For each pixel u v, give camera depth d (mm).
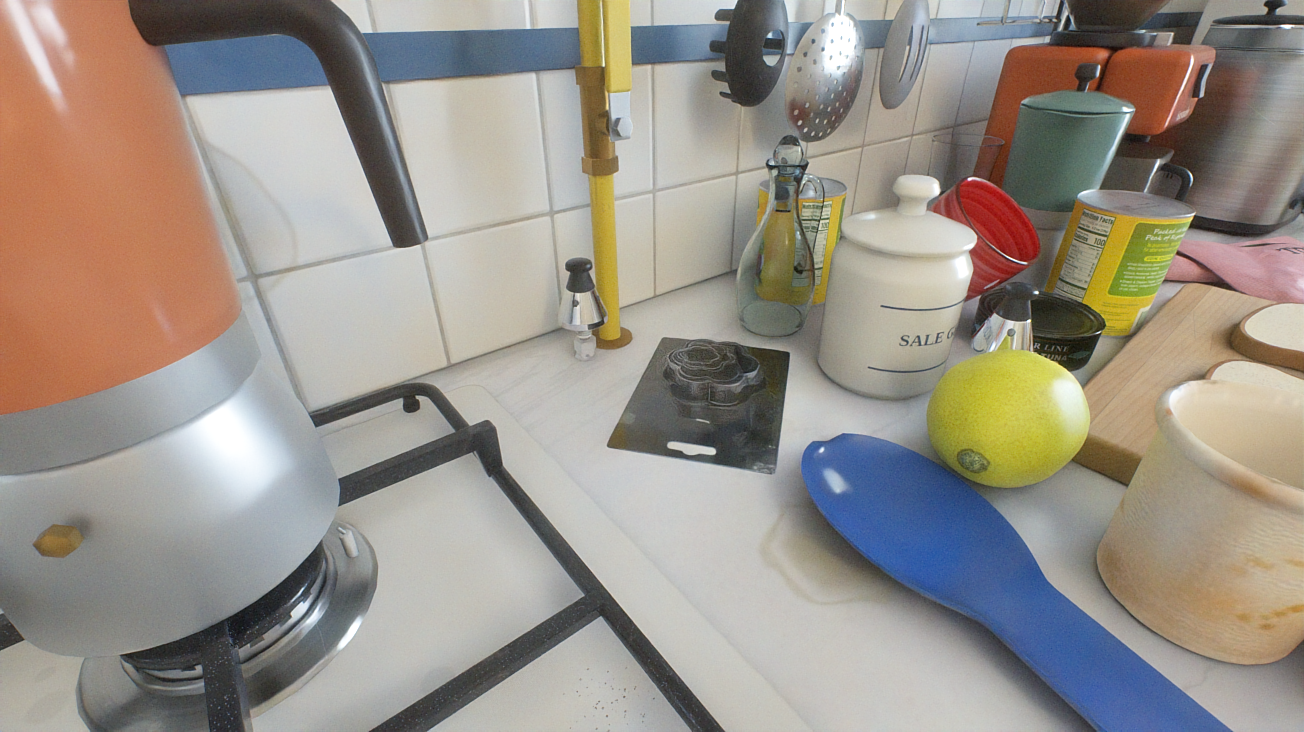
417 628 249
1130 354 414
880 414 392
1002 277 441
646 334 491
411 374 430
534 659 222
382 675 232
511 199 424
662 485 335
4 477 162
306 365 382
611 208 424
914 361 385
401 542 290
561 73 409
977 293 461
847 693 232
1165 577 242
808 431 377
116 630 183
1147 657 244
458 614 255
